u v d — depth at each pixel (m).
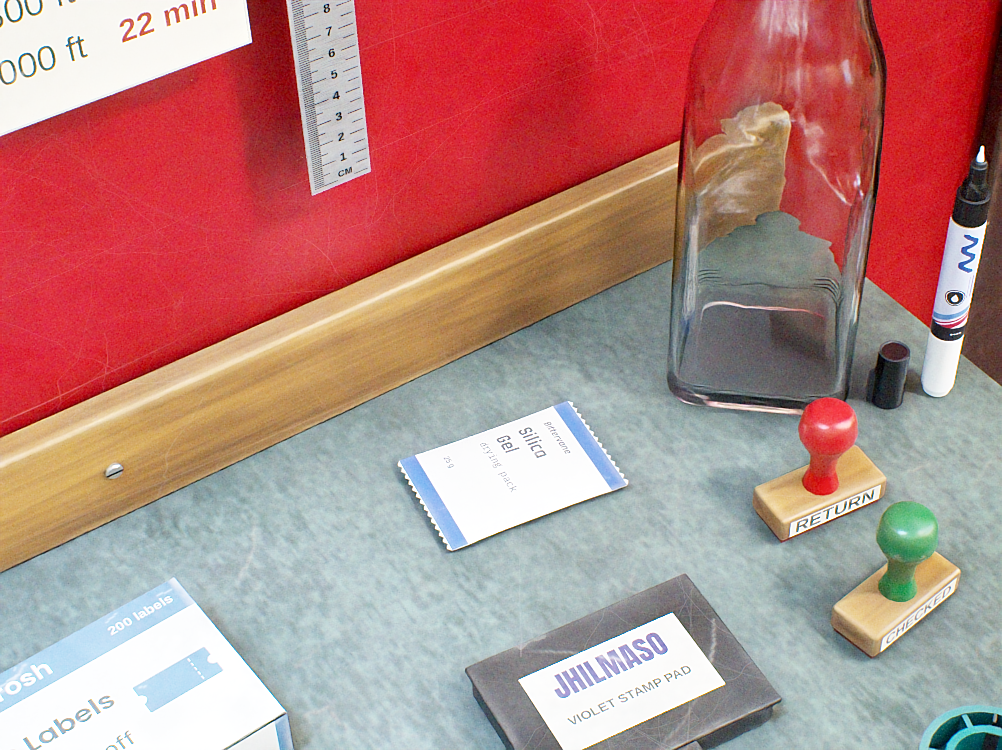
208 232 0.769
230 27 0.687
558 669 0.730
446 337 0.865
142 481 0.808
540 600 0.775
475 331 0.875
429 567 0.789
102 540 0.805
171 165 0.738
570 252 0.880
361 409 0.858
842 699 0.736
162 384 0.787
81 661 0.721
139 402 0.780
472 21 0.783
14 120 0.658
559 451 0.825
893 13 0.941
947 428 0.840
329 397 0.844
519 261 0.863
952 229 0.788
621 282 0.916
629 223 0.892
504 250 0.852
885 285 1.088
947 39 0.980
